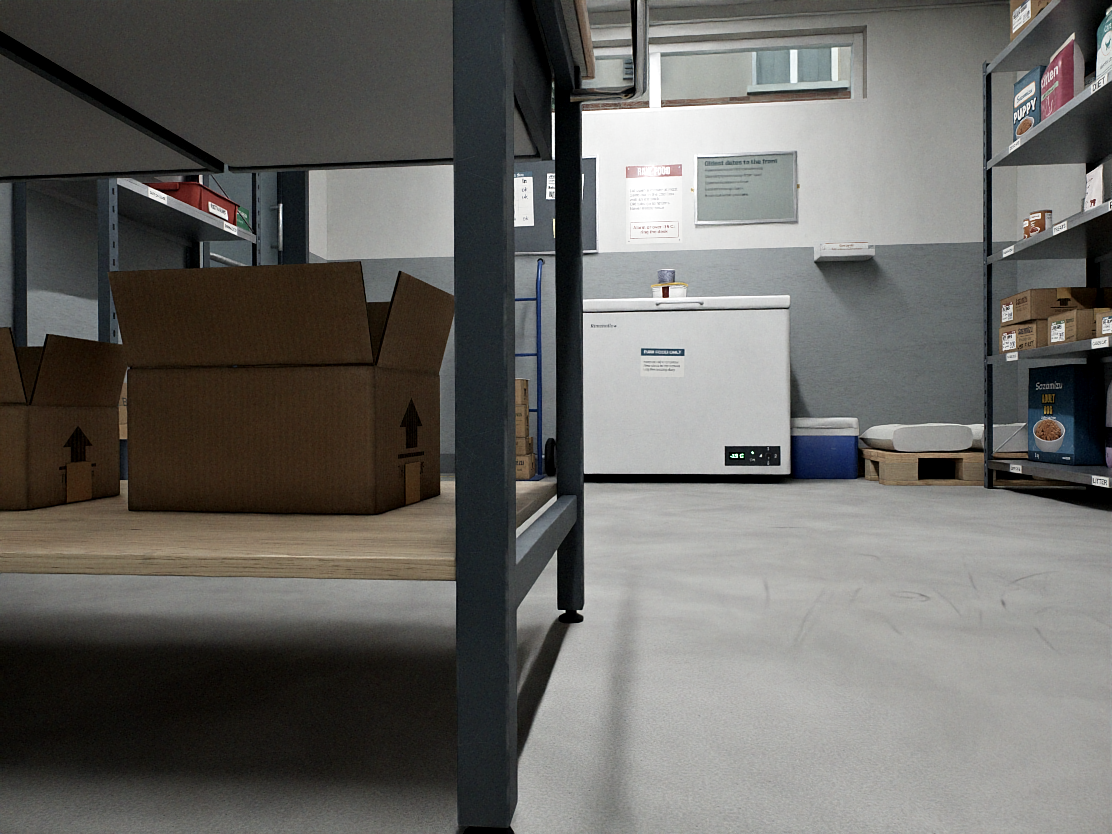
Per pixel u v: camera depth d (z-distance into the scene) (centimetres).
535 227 445.3
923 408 424.1
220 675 102.4
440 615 132.4
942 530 224.2
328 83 101.9
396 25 86.8
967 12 420.9
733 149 434.4
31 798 69.7
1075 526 230.5
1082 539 207.1
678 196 437.4
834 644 114.6
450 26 87.1
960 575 162.4
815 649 112.2
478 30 60.1
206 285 88.0
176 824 65.1
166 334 90.7
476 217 60.2
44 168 136.1
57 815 66.7
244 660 108.6
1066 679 99.1
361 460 87.7
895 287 425.4
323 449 88.4
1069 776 72.8
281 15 84.5
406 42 90.8
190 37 89.3
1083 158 336.6
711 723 85.7
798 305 430.9
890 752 78.1
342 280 85.2
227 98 106.5
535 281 446.5
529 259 446.8
